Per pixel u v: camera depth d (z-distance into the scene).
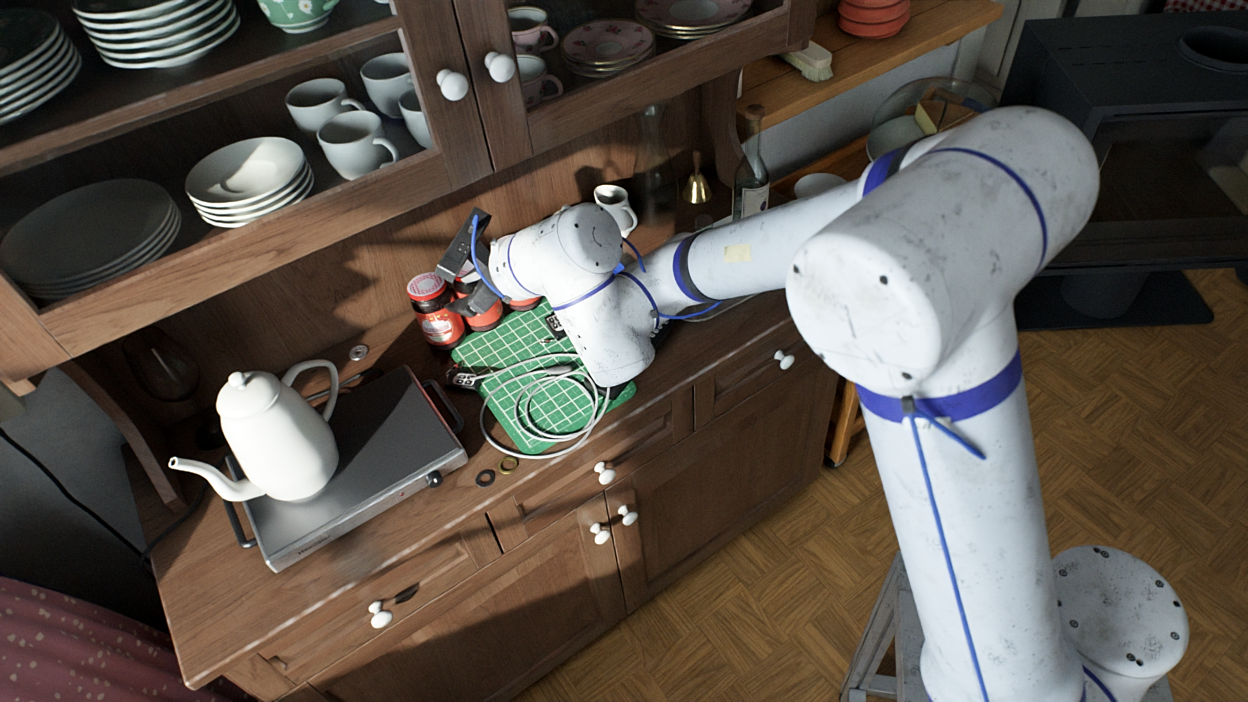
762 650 1.794
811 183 1.824
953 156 0.565
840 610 1.848
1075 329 2.418
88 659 1.024
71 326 0.793
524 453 1.180
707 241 0.976
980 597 0.654
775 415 1.599
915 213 0.518
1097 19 2.014
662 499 1.515
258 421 0.969
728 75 1.432
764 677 1.751
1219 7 2.352
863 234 0.509
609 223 1.012
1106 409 2.201
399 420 1.179
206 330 1.197
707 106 1.538
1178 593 1.823
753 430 1.578
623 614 1.748
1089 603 0.854
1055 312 2.459
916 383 0.535
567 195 1.484
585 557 1.468
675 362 1.288
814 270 0.543
